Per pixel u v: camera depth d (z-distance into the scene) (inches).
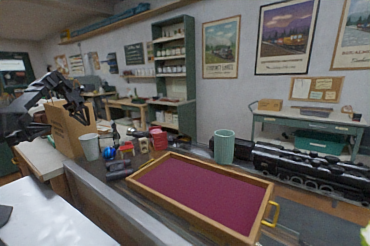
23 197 28.97
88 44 176.82
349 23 62.35
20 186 31.92
